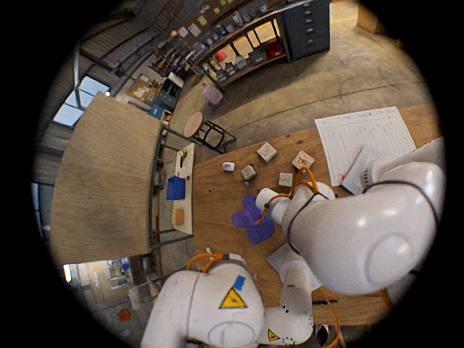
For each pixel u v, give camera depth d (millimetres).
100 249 466
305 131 407
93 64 1184
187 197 1671
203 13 807
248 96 1712
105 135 682
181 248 1834
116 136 787
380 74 589
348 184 278
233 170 561
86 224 433
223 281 90
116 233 641
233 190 535
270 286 332
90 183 534
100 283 919
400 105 476
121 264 1569
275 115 1366
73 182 401
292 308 114
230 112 1850
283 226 165
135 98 2710
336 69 956
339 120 333
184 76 4915
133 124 961
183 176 1853
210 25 1017
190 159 1837
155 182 2486
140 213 910
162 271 2162
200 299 64
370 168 207
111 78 1914
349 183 277
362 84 755
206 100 2457
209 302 62
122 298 1151
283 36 962
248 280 98
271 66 1599
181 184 1704
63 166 333
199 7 705
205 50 1180
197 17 852
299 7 529
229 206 528
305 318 88
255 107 1576
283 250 343
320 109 1052
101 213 573
